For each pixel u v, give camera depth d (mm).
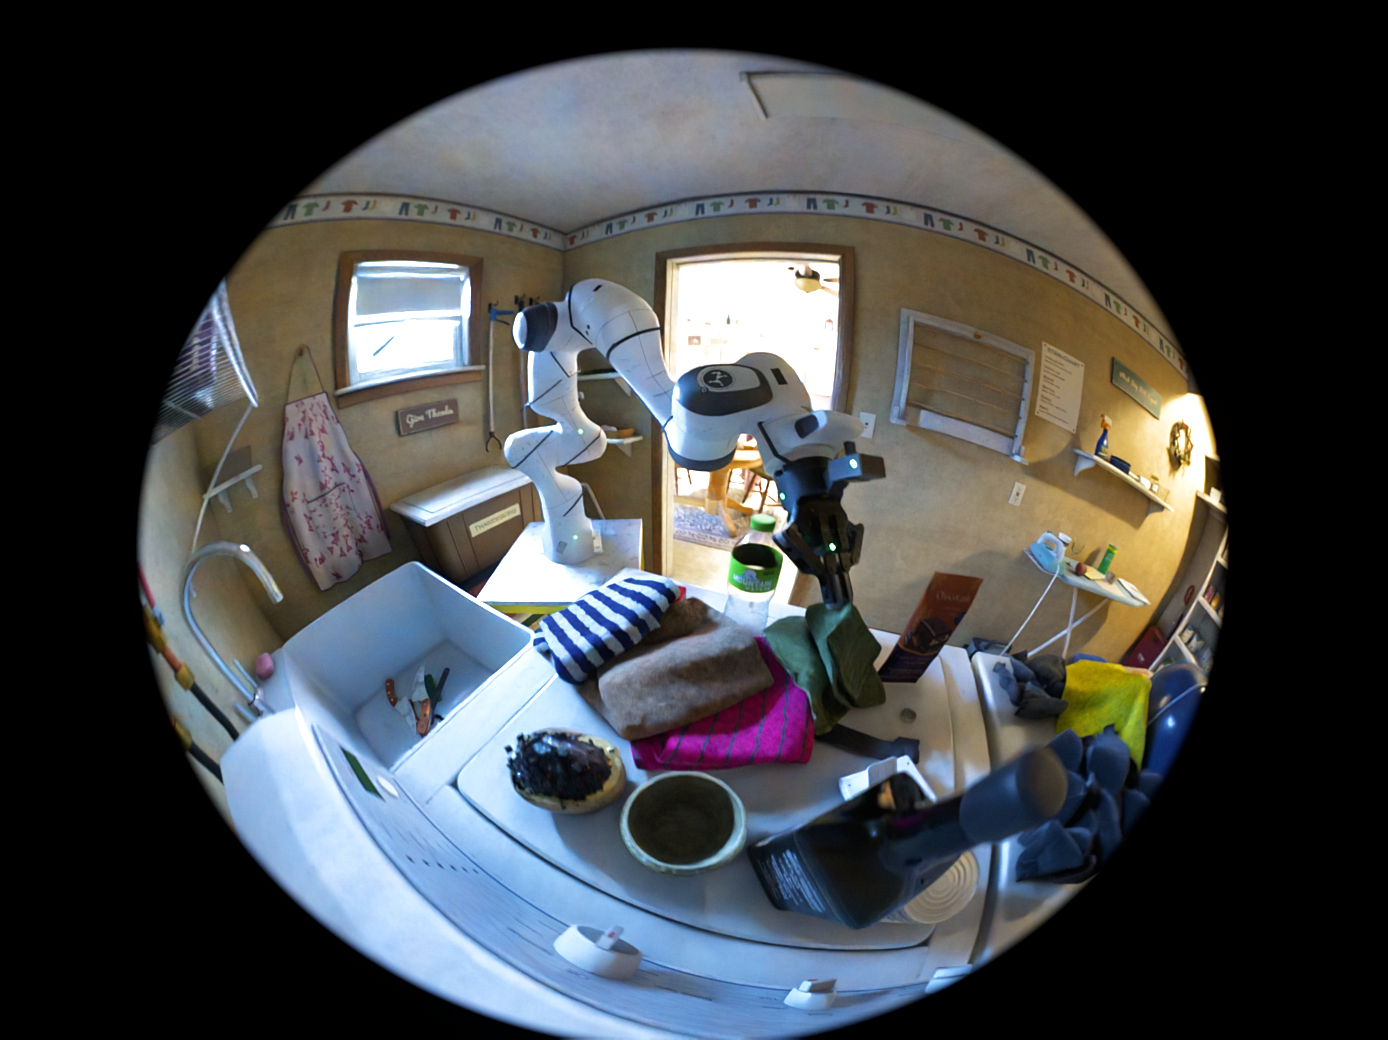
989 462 954
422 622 767
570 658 349
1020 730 242
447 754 256
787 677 341
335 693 469
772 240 859
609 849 189
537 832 193
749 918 123
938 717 298
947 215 425
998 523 1039
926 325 803
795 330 4124
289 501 521
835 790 240
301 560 603
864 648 331
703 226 909
